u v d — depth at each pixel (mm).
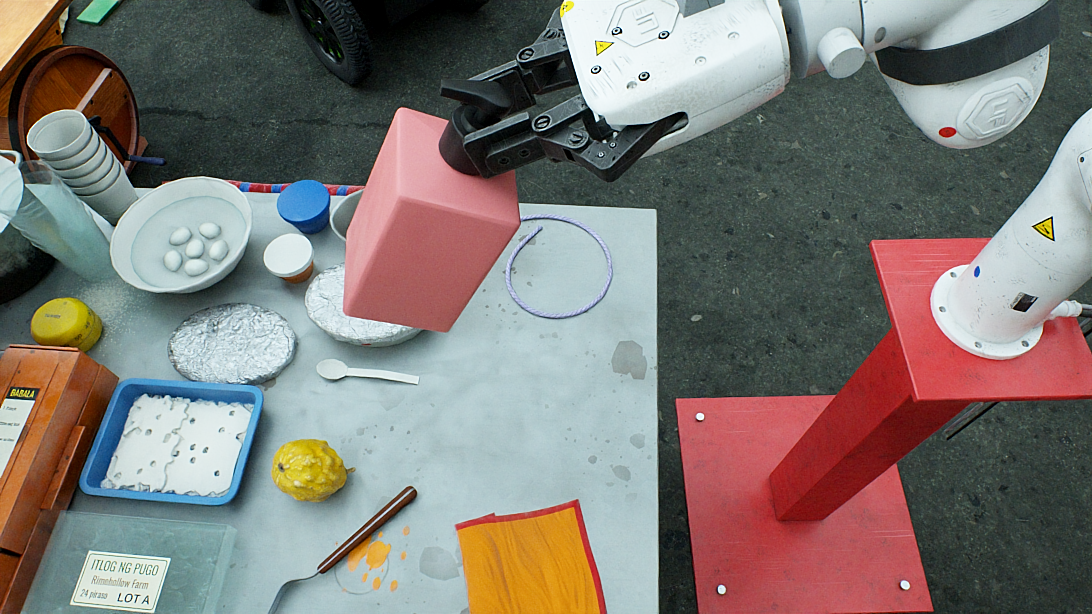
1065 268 674
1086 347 809
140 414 794
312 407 808
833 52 341
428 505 748
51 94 1710
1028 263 696
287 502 753
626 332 847
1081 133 609
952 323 818
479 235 427
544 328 852
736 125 2092
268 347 834
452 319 497
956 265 870
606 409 798
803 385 1669
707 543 1481
